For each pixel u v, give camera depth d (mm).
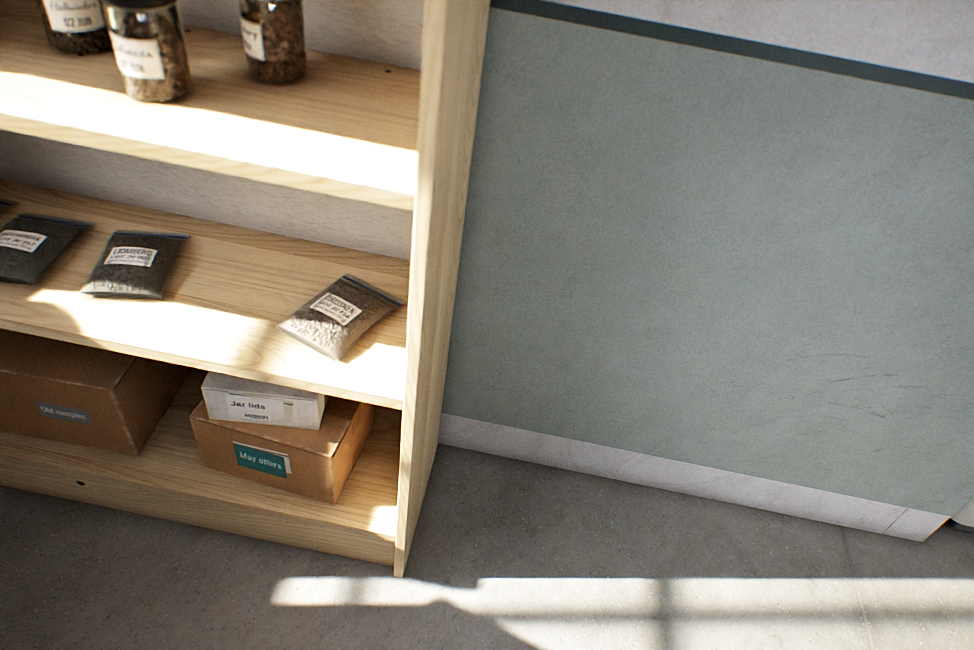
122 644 1219
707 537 1546
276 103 863
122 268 1080
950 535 1642
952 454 1398
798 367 1301
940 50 893
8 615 1229
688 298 1229
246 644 1247
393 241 1219
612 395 1430
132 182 1216
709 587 1456
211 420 1214
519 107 1032
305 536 1363
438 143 721
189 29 990
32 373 1188
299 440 1208
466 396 1502
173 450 1341
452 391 1498
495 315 1326
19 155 1213
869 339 1230
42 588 1271
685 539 1534
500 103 1032
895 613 1470
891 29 885
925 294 1149
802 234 1106
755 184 1059
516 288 1273
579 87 997
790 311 1214
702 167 1053
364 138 828
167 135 773
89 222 1198
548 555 1460
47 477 1356
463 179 1032
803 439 1434
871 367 1274
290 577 1349
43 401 1231
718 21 909
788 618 1428
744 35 916
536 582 1411
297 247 1225
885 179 1023
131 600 1276
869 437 1401
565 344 1351
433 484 1550
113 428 1265
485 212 1169
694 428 1462
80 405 1227
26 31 915
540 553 1461
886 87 934
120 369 1220
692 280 1200
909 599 1500
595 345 1341
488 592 1382
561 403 1471
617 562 1470
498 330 1352
